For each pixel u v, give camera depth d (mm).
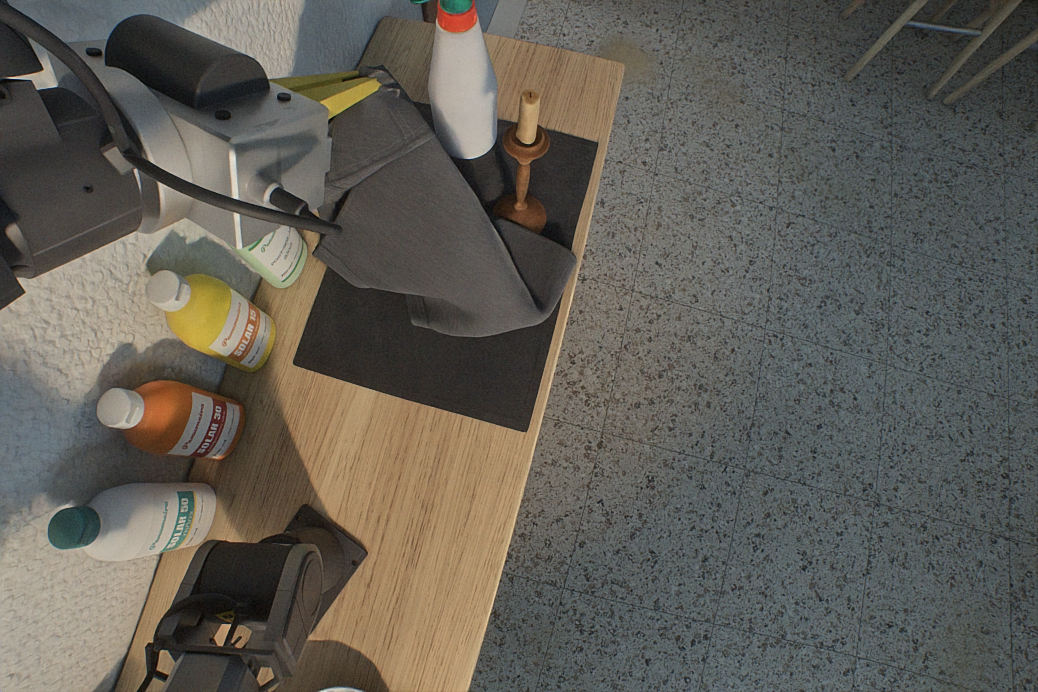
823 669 1125
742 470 1253
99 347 341
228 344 434
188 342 397
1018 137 1509
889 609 1156
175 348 428
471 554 465
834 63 1588
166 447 383
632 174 1469
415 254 448
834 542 1201
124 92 167
